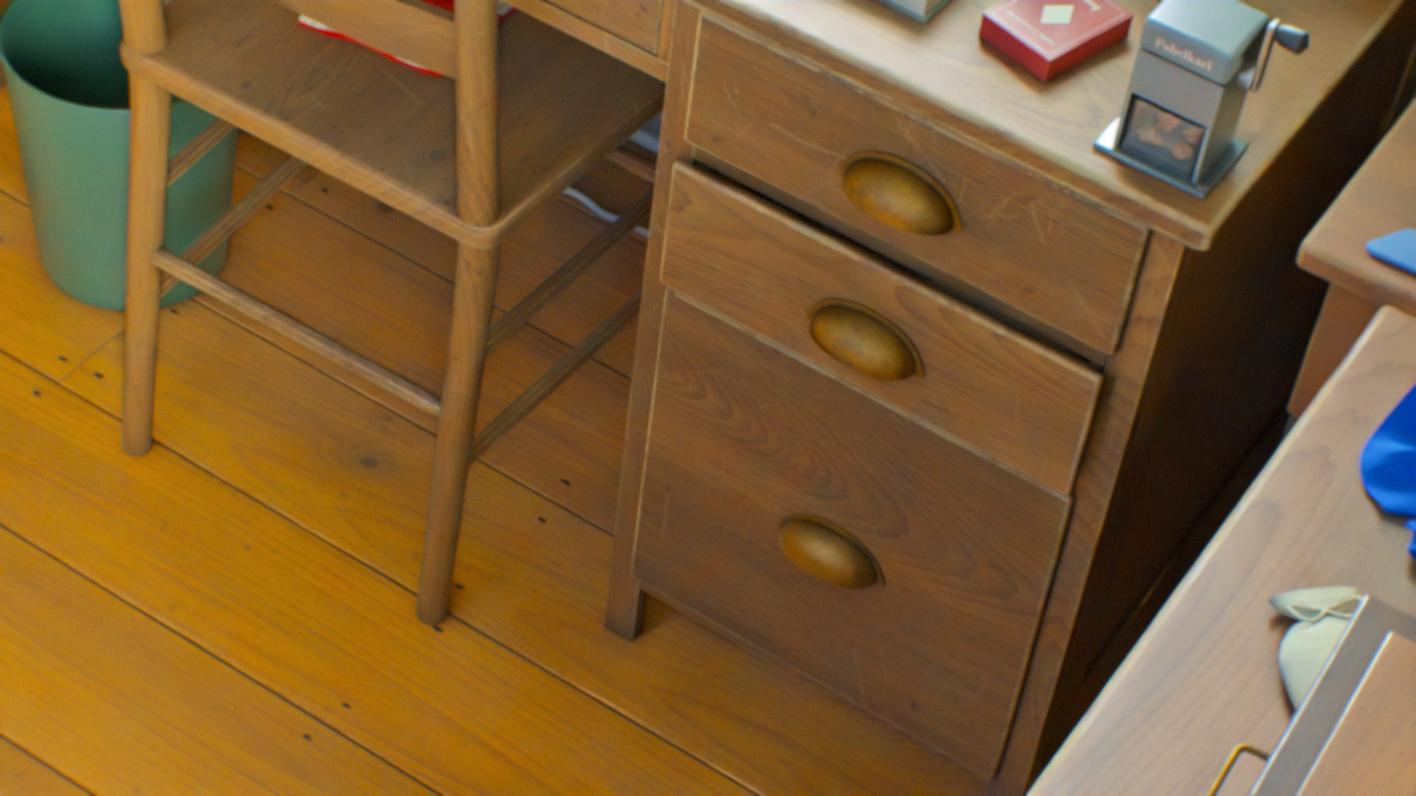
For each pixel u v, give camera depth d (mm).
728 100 2084
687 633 2568
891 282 2080
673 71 2111
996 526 2184
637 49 2125
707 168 2154
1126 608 2429
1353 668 1367
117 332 2758
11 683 2446
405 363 2771
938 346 2091
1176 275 1957
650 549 2442
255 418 2697
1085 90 1961
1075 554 2167
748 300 2176
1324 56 2019
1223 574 1585
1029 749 2328
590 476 2691
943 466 2179
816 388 2208
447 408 2384
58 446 2644
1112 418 2064
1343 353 1949
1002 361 2063
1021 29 1969
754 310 2179
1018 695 2288
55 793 2371
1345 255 1876
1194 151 1919
